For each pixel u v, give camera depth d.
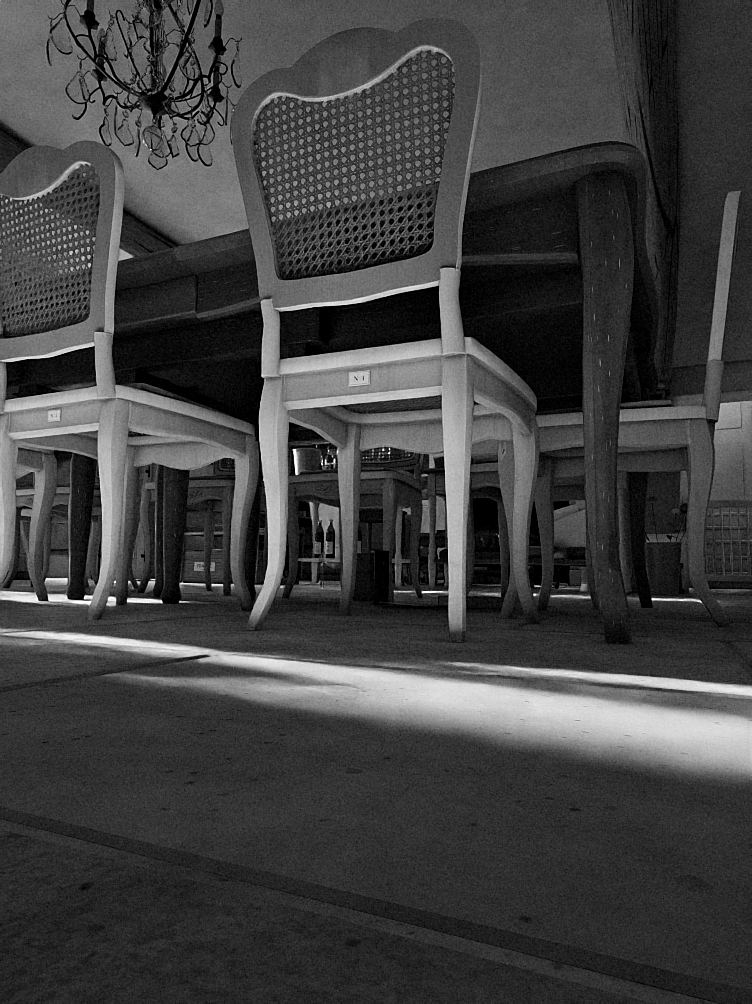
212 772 0.309
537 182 1.044
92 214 4.040
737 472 8.114
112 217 1.248
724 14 2.722
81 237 1.293
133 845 0.229
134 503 1.785
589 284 0.998
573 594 3.650
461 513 0.981
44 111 3.369
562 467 1.848
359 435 1.484
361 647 0.842
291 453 8.917
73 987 0.148
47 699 0.475
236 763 0.324
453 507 0.983
